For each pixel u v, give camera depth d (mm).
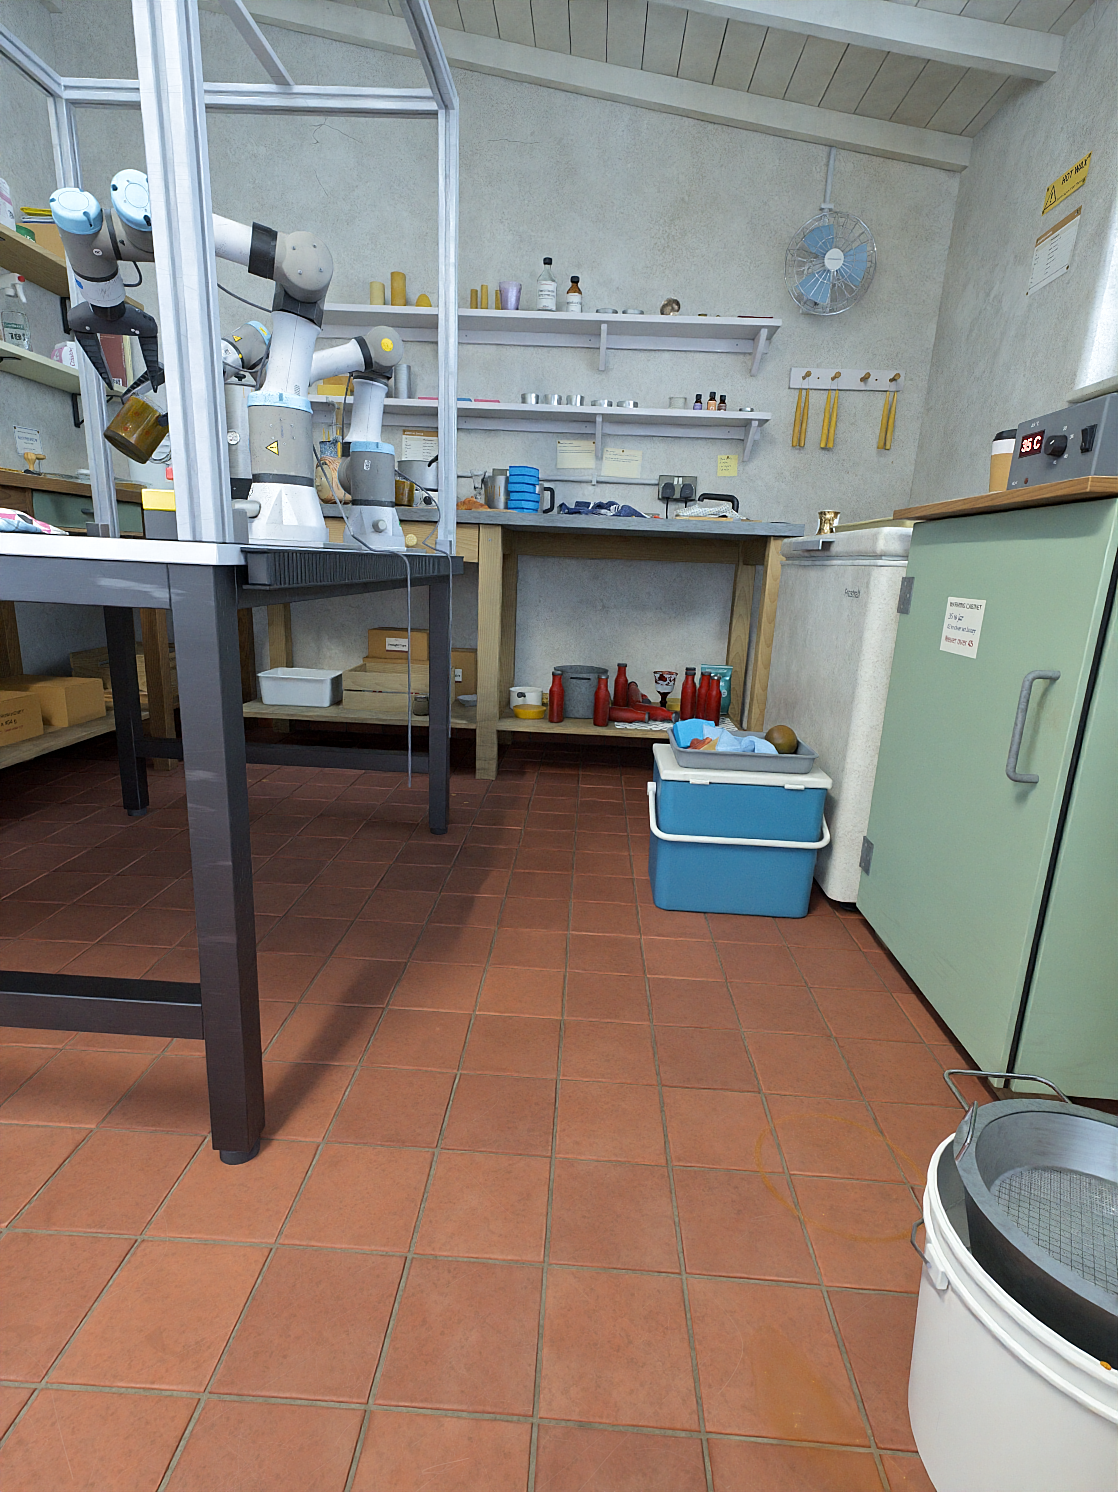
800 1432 714
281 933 1577
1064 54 2174
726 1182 993
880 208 2797
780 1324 812
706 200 2813
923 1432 690
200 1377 739
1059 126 2169
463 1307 814
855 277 2713
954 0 2136
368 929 1609
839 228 2817
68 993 947
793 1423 721
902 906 1454
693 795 1678
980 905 1176
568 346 2933
